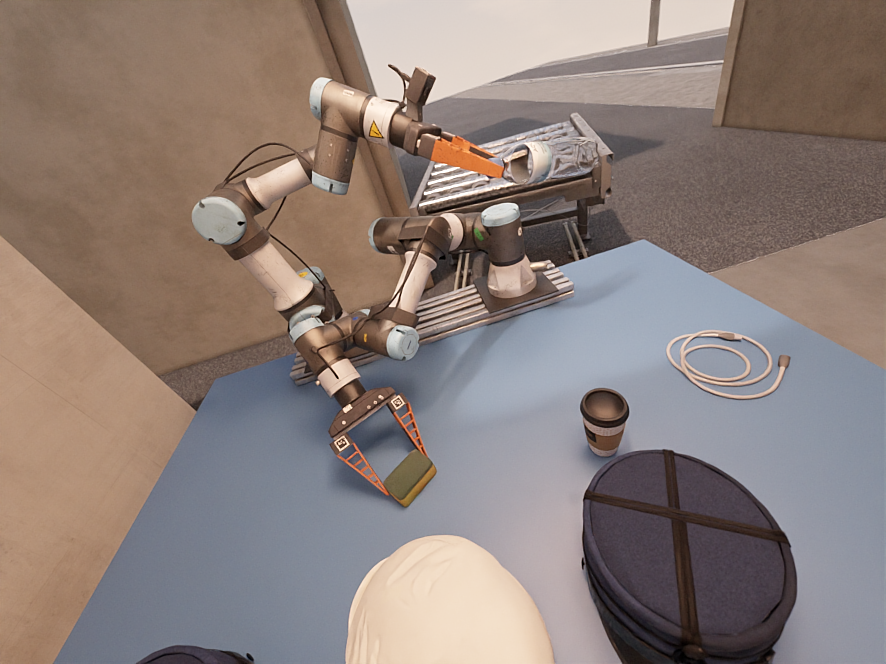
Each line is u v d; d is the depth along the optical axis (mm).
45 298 908
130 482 971
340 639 442
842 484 427
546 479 531
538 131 2195
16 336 823
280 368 979
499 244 796
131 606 550
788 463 460
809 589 365
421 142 489
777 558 308
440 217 626
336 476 639
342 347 626
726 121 3606
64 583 769
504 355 772
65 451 847
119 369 1041
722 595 298
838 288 1563
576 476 522
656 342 684
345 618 458
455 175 1979
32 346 848
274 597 503
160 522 666
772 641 296
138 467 1006
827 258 1729
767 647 295
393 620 367
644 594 313
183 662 373
